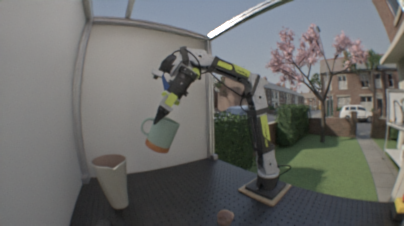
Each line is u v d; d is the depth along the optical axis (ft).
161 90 2.561
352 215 0.523
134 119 2.261
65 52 1.024
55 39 0.689
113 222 0.904
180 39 2.765
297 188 1.473
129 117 2.207
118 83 2.075
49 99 0.779
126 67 2.145
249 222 1.055
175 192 1.709
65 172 0.959
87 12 1.288
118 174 1.157
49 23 0.475
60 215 0.501
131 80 2.214
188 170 2.484
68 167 1.083
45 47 0.546
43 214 0.273
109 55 1.935
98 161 1.268
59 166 0.847
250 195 1.523
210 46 3.089
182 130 2.830
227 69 1.394
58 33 0.711
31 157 0.387
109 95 1.987
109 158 1.414
